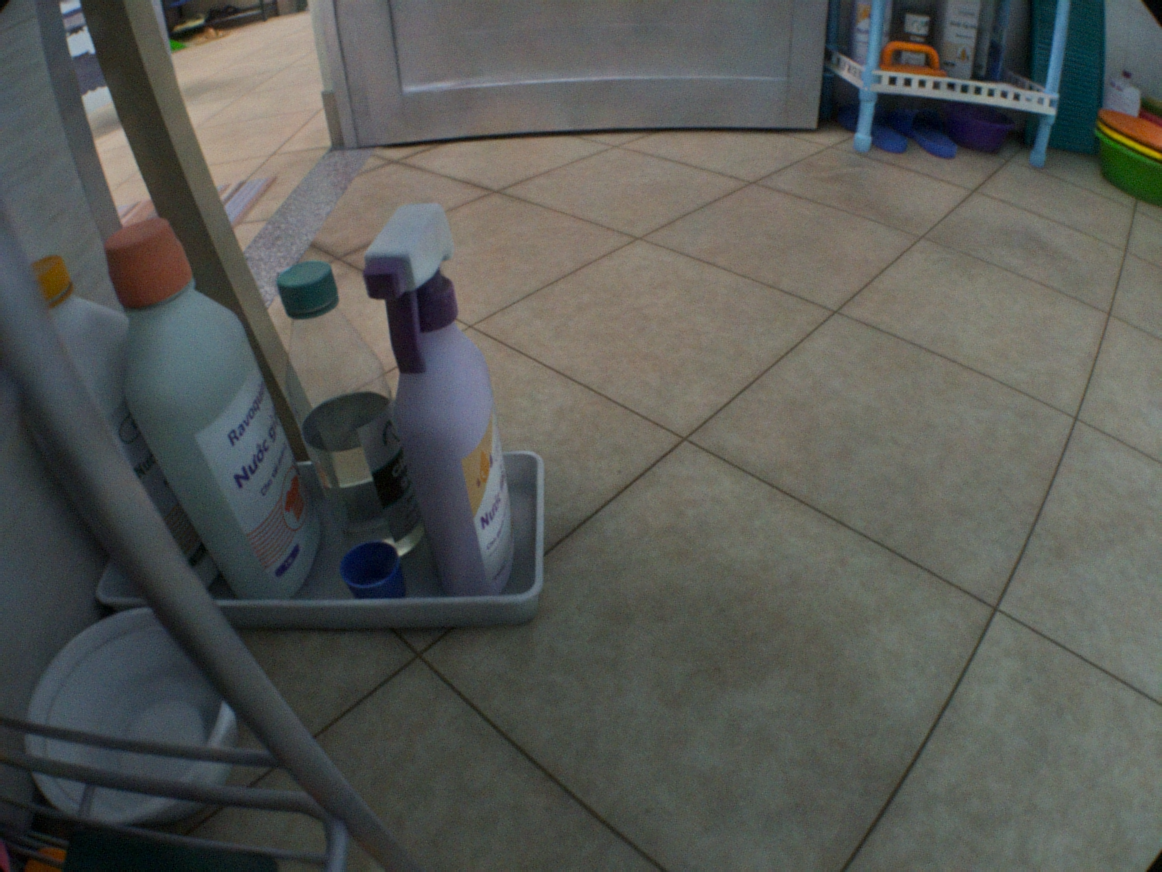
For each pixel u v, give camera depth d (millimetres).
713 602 493
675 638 472
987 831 345
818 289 831
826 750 401
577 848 364
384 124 1293
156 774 383
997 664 434
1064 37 1058
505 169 1192
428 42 1200
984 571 497
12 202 382
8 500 386
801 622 476
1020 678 423
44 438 86
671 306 806
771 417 648
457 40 1201
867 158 1224
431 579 514
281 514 470
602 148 1264
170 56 1878
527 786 394
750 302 809
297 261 950
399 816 379
